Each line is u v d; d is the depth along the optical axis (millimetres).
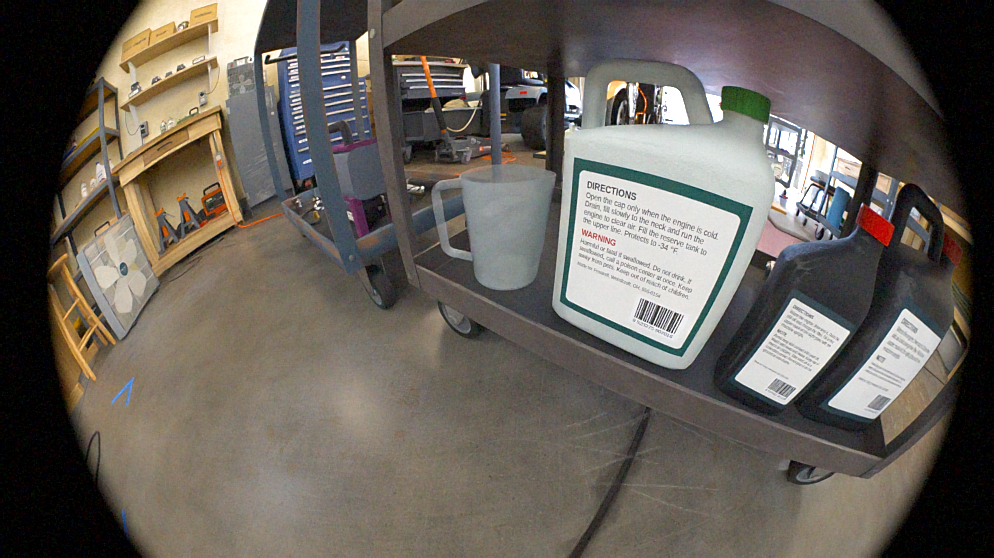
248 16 588
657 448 282
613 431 315
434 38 186
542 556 183
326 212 340
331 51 670
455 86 1827
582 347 235
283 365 384
